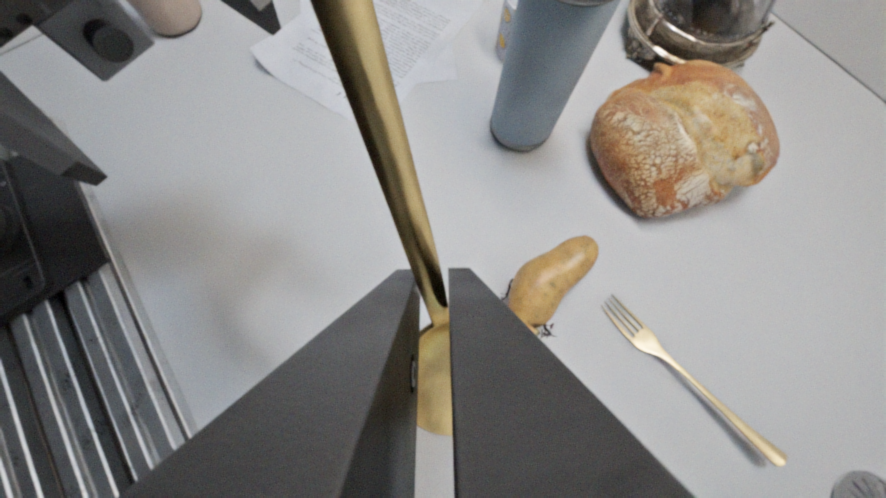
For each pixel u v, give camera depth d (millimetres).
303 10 516
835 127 450
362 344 50
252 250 409
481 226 415
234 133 456
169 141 453
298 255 407
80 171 104
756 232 410
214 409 359
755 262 399
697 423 351
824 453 342
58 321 352
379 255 406
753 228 411
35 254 352
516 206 422
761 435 326
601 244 407
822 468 338
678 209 382
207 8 520
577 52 292
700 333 377
